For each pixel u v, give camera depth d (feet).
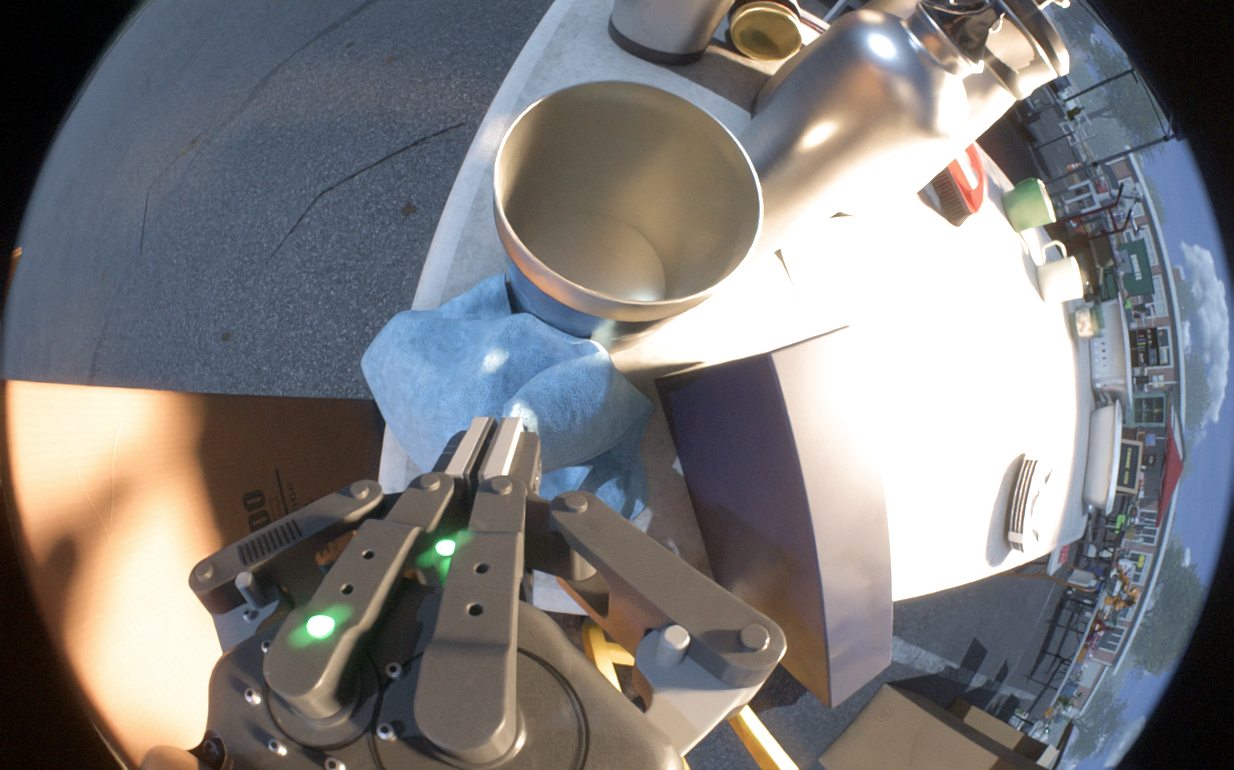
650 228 0.764
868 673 0.415
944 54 0.206
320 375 2.766
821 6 4.325
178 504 0.686
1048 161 7.811
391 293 2.919
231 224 2.489
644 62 0.846
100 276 1.650
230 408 1.116
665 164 0.559
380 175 2.888
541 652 0.166
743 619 0.185
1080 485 1.590
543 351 0.602
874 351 0.946
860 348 0.934
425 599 0.186
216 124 2.272
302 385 2.723
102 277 1.675
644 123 0.480
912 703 3.243
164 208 2.119
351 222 2.834
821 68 0.336
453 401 0.556
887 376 0.955
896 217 0.999
